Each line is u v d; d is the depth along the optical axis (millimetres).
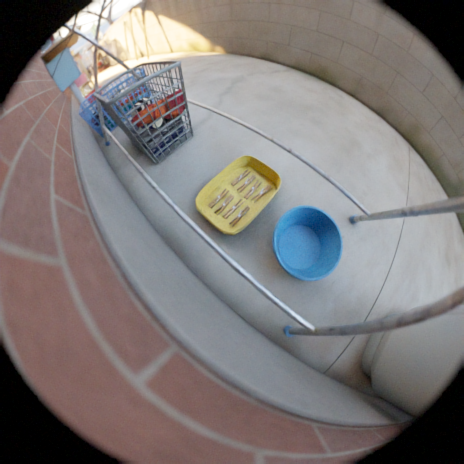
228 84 682
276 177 436
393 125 601
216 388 89
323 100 638
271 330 341
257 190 454
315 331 234
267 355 214
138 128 432
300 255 394
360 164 493
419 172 502
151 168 499
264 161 491
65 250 79
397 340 185
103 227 158
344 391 189
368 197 448
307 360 305
